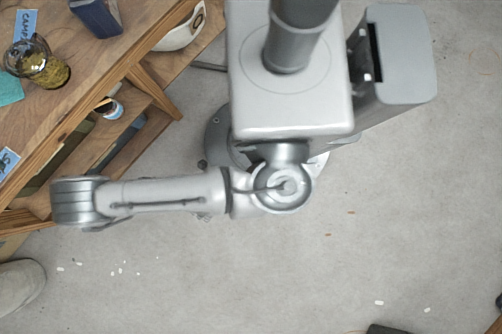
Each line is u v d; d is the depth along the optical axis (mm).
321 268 1616
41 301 1606
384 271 1616
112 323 1603
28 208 1190
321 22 335
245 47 498
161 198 513
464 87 1652
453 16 1667
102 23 707
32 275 1500
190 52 1213
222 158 1588
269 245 1620
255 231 1622
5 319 1601
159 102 1250
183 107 1644
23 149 773
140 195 512
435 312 1608
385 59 480
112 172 1555
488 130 1644
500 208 1628
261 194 515
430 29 1663
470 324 1605
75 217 498
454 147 1640
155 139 1629
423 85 479
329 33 500
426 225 1624
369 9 483
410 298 1610
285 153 517
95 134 1201
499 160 1638
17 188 854
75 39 784
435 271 1616
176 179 522
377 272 1615
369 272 1615
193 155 1635
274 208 520
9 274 1332
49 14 786
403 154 1638
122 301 1607
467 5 1669
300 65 466
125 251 1617
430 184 1632
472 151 1639
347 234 1622
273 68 484
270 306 1608
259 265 1616
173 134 1639
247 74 497
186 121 1642
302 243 1620
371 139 1640
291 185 508
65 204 499
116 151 1509
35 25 784
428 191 1631
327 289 1612
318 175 1633
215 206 514
